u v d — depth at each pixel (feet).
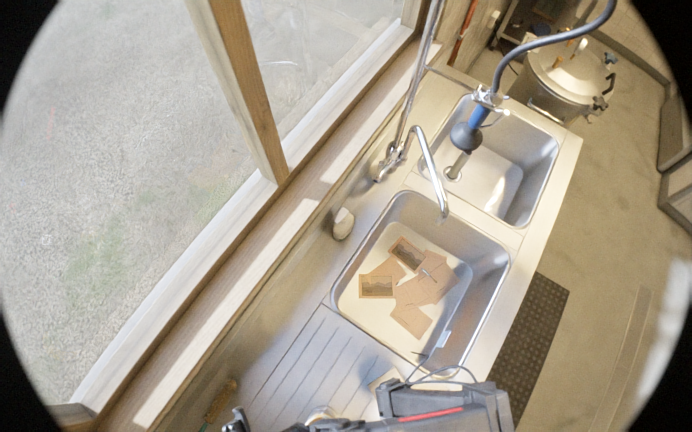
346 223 2.848
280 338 2.785
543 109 5.119
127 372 1.837
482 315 2.921
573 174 6.841
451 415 1.418
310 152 2.507
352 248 3.112
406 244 4.015
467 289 3.797
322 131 2.547
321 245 3.117
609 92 4.666
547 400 5.086
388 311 3.706
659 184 6.836
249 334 2.791
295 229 2.348
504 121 3.971
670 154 6.544
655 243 6.239
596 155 7.069
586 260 6.076
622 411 4.927
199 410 2.533
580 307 5.714
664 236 6.308
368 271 3.880
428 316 3.691
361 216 3.243
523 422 4.955
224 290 2.168
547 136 3.742
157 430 2.210
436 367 3.115
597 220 6.421
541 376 5.245
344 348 2.779
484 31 6.368
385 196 3.335
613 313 5.664
